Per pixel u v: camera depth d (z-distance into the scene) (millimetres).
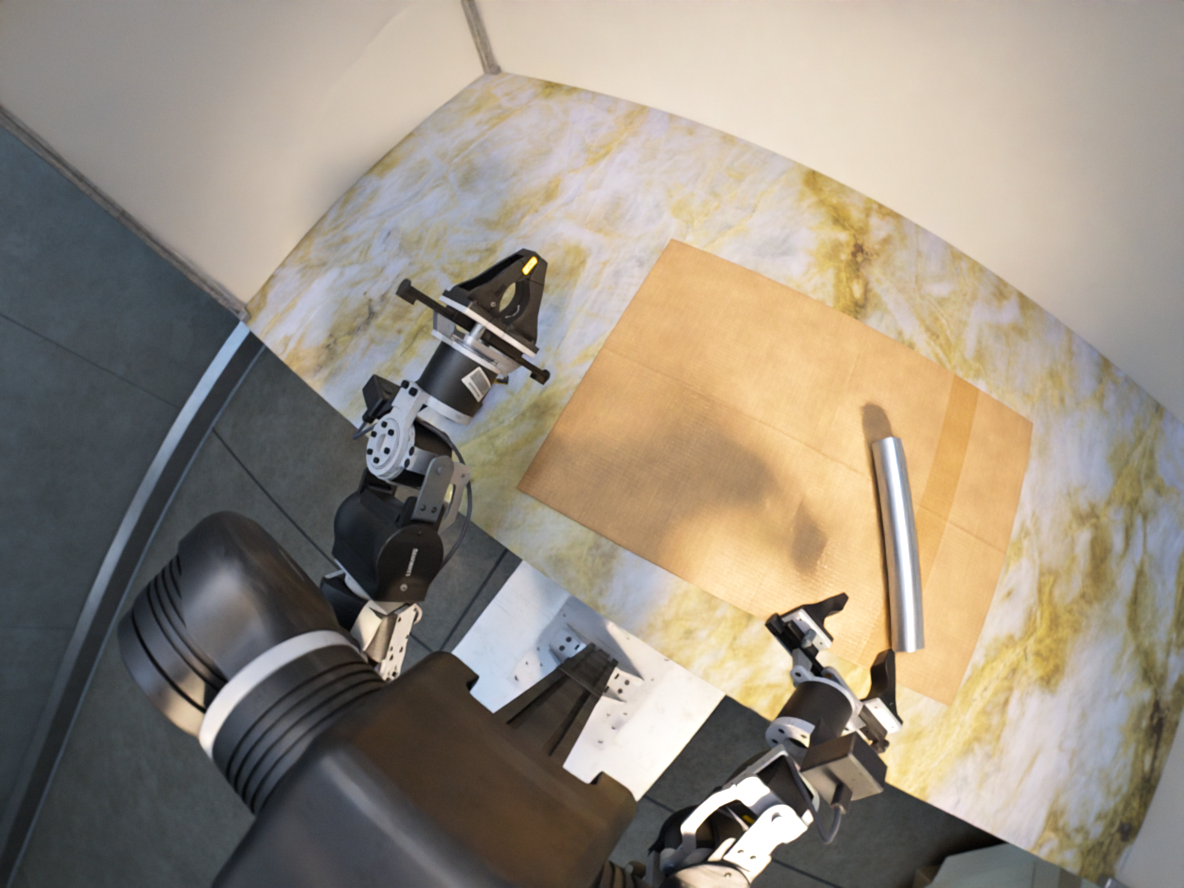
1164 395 497
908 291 624
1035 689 432
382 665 374
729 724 1167
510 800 157
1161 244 362
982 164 490
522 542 571
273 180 660
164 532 1522
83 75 310
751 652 506
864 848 983
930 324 604
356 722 141
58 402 1004
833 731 303
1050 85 337
